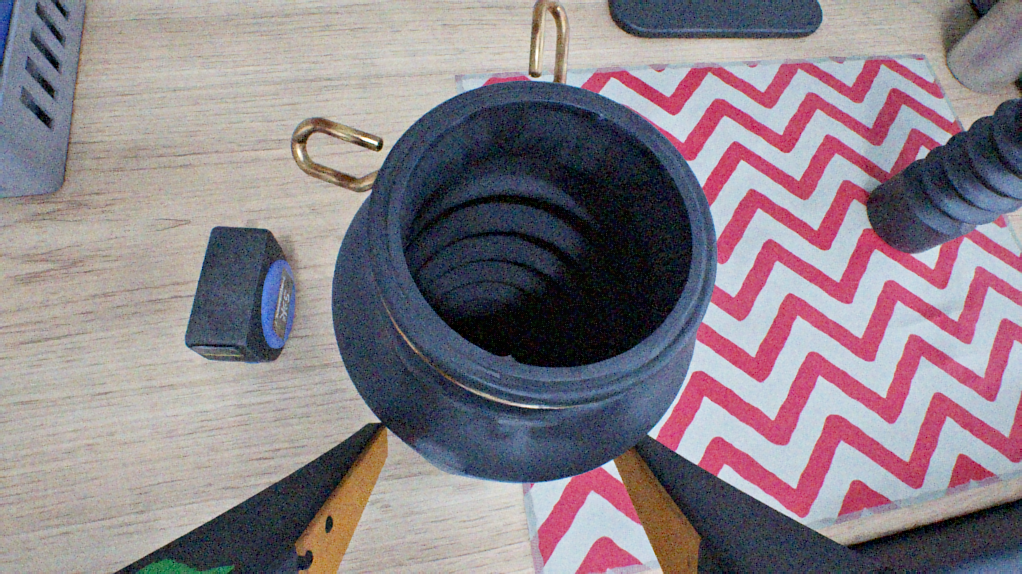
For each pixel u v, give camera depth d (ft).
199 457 1.000
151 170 1.181
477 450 0.255
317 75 1.321
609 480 1.080
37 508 0.937
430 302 0.498
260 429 1.031
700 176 1.362
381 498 1.018
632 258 0.340
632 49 1.482
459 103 0.235
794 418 1.175
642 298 0.333
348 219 1.202
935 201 1.195
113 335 1.053
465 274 0.505
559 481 1.067
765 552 0.219
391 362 0.255
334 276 0.287
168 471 0.985
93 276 1.087
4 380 0.999
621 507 1.065
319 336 1.106
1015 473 1.198
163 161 1.192
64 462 0.967
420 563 0.989
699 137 1.404
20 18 1.041
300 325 1.108
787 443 1.154
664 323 0.210
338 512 0.284
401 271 0.205
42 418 0.987
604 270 0.394
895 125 1.510
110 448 0.985
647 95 1.429
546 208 0.395
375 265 0.206
